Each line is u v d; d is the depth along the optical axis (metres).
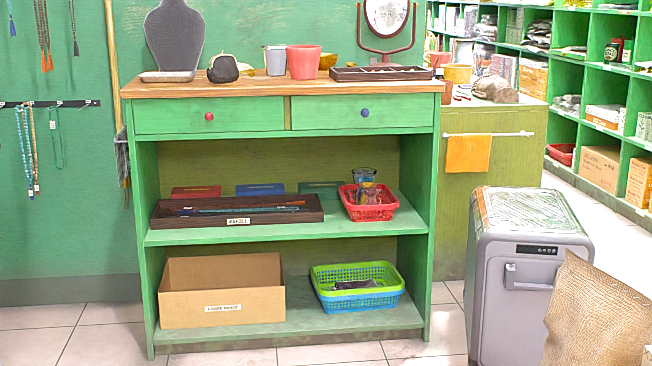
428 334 2.117
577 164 3.732
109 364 2.005
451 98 2.397
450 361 2.018
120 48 2.157
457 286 2.524
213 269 2.328
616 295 0.911
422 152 2.055
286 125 1.883
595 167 3.538
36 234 2.302
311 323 2.107
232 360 2.025
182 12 2.060
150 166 2.094
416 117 1.905
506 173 2.468
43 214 2.284
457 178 2.449
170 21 2.056
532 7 4.209
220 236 1.948
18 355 2.055
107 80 2.182
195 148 2.273
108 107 2.207
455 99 2.491
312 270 2.284
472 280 2.021
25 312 2.327
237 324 2.095
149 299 1.978
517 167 2.466
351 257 2.465
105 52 2.155
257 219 2.033
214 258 2.317
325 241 2.434
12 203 2.260
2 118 2.175
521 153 2.452
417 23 2.254
